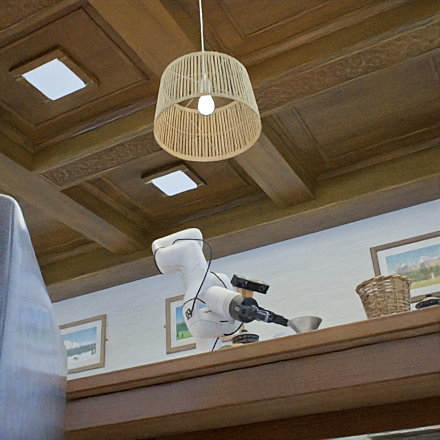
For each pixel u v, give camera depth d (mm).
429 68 3787
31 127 4116
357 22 3365
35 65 3549
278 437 2099
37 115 4008
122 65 3636
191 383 1551
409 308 1447
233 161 4591
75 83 3693
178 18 3145
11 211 741
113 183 4783
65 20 3295
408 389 1812
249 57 3611
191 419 2062
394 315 1308
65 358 1247
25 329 761
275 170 4362
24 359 753
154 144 4025
